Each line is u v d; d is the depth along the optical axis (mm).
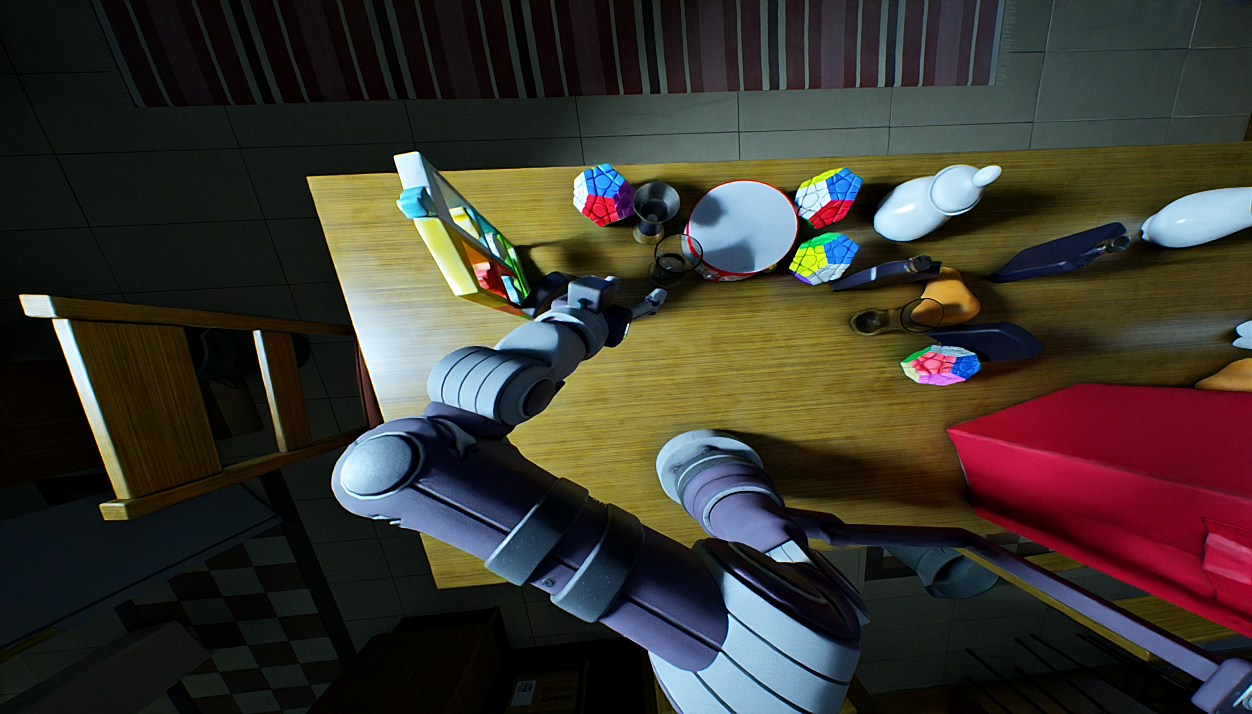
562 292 332
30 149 927
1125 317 461
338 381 1136
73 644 1313
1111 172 412
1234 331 477
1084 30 1030
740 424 461
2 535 748
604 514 100
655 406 446
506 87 961
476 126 984
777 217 357
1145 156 410
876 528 361
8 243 977
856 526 363
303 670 1417
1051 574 297
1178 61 1069
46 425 722
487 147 999
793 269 384
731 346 433
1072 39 1034
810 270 369
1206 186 424
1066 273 439
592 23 939
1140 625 240
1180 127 1119
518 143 1002
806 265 368
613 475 467
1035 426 415
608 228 389
